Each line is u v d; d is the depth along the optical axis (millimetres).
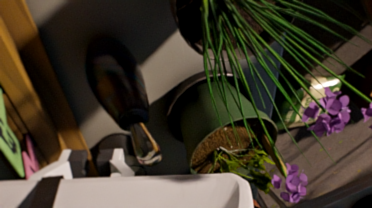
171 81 482
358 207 1249
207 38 249
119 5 376
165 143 567
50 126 382
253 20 358
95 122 473
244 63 521
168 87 487
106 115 473
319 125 187
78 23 370
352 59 1815
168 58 453
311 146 2287
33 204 177
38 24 353
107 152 250
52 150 402
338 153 2552
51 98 399
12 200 188
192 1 313
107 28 388
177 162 617
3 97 333
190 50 460
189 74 488
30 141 374
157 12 402
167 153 587
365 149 2726
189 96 490
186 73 484
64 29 368
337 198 1159
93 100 447
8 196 190
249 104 481
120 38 404
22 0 317
